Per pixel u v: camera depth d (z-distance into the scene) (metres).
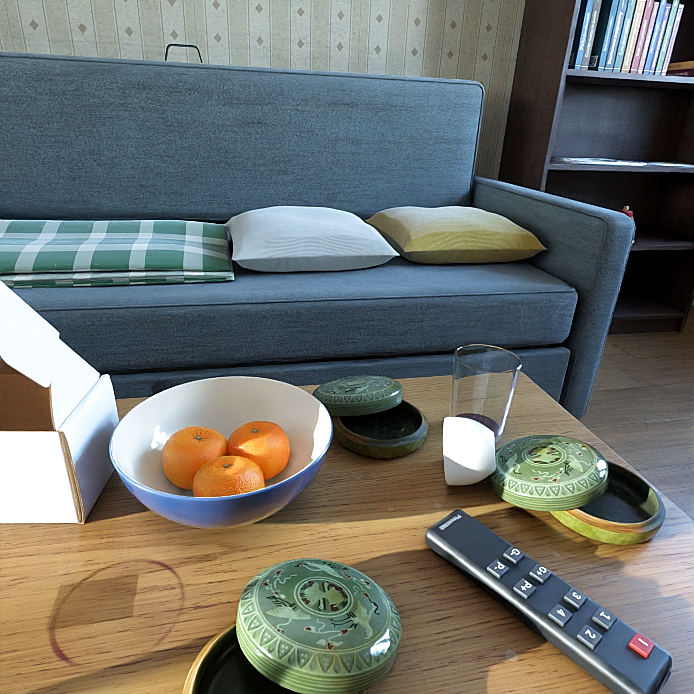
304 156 1.582
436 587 0.398
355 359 1.284
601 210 1.232
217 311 1.053
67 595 0.378
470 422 0.493
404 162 1.654
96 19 1.550
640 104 2.012
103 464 0.477
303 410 0.517
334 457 0.543
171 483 0.474
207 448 0.460
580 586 0.404
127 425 0.461
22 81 1.352
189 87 1.442
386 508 0.476
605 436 1.425
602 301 1.253
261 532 0.442
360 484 0.505
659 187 2.182
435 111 1.613
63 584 0.387
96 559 0.409
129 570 0.401
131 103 1.424
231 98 1.474
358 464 0.534
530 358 1.276
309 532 0.445
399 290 1.157
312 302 1.097
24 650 0.339
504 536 0.450
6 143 1.399
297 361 1.250
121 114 1.433
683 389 1.699
